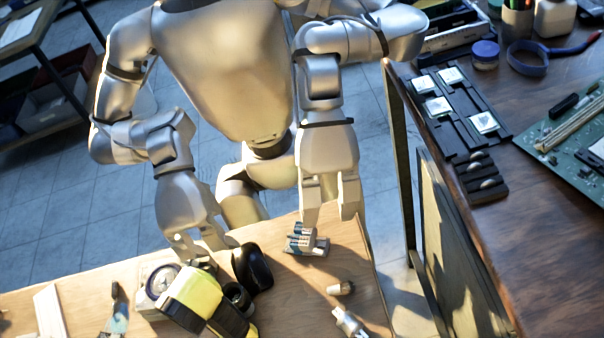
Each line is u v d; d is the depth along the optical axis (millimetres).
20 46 1777
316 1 628
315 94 564
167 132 614
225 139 2126
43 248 1940
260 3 636
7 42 1828
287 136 894
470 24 712
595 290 412
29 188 2267
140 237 1846
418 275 1312
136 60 683
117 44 656
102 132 685
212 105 747
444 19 705
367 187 1743
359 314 645
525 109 593
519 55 668
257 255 718
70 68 2595
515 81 633
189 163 625
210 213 622
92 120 688
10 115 2400
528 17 640
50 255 1900
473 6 759
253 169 900
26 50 1835
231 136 816
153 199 1977
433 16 765
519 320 417
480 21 712
